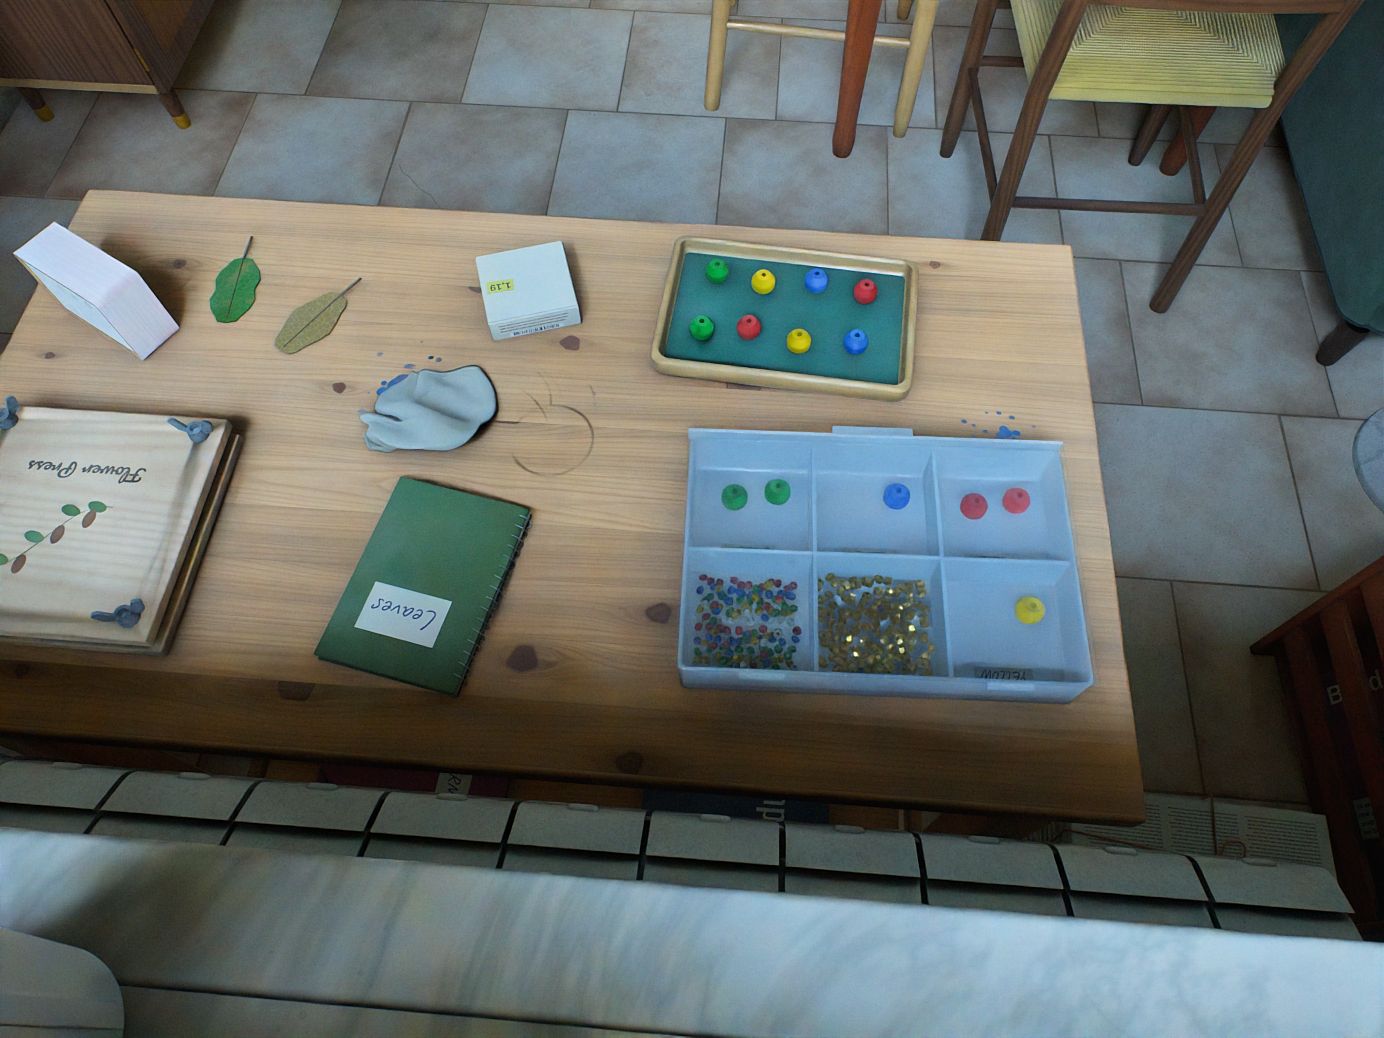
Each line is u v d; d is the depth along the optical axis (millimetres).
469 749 635
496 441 747
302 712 647
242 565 698
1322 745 1250
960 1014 331
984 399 765
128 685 656
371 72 2026
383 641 660
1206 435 1602
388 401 748
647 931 344
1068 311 806
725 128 1947
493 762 631
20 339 794
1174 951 340
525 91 1998
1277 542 1509
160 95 1869
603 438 748
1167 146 1919
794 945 341
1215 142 1925
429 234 848
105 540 672
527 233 848
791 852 547
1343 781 1212
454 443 726
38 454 705
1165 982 336
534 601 685
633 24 2098
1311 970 337
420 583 680
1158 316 1719
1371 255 1470
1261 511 1535
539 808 568
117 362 783
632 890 350
